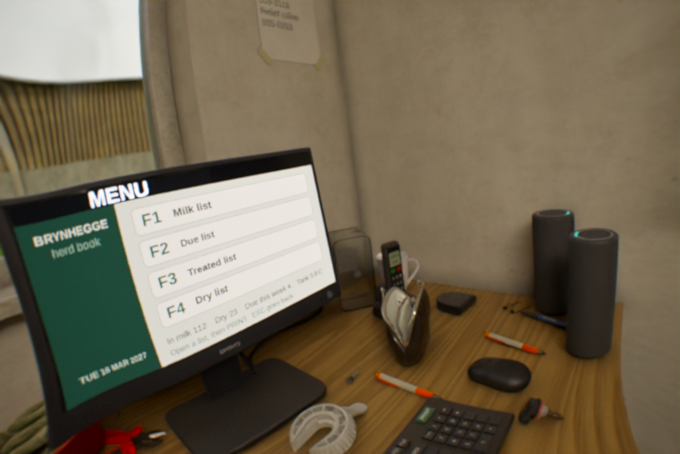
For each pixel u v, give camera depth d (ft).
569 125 2.529
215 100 2.641
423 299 2.299
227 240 1.901
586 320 1.841
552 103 2.576
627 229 2.369
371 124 3.621
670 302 2.269
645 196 2.250
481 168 3.015
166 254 1.684
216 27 2.639
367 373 2.191
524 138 2.757
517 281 2.997
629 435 1.413
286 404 1.905
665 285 2.264
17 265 1.250
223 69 2.691
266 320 2.033
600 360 1.838
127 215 1.575
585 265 1.816
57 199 1.357
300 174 2.260
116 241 1.533
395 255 2.859
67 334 1.337
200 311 1.776
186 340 1.715
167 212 1.701
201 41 2.550
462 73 2.962
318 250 2.320
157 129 2.664
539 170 2.732
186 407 1.929
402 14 3.187
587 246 1.794
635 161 2.257
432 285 3.372
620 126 2.283
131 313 1.549
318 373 2.257
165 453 1.601
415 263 3.605
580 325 1.873
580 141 2.499
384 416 1.796
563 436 1.407
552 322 2.365
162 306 1.651
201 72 2.556
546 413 1.493
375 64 3.462
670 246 2.207
